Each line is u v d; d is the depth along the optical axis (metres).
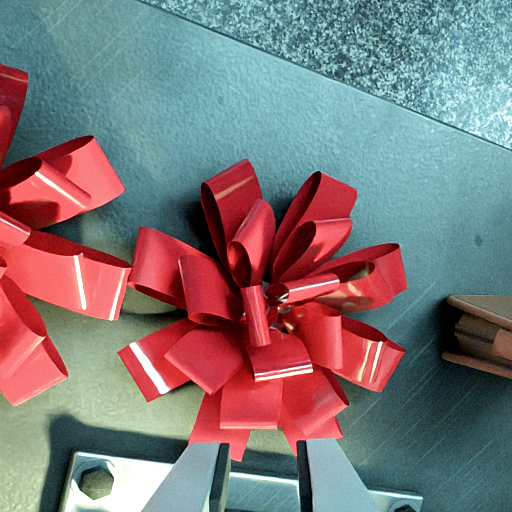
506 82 1.355
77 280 0.287
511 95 1.365
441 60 1.295
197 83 0.324
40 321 0.289
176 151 0.326
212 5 1.127
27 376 0.303
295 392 0.347
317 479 0.150
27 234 0.271
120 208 0.322
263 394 0.333
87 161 0.292
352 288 0.337
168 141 0.324
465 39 1.304
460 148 0.381
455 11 1.285
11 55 0.294
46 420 0.330
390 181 0.370
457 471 0.427
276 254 0.341
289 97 0.341
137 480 0.344
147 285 0.311
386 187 0.370
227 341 0.331
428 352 0.401
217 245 0.332
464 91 1.325
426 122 0.371
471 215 0.393
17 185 0.272
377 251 0.359
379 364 0.350
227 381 0.337
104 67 0.308
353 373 0.353
